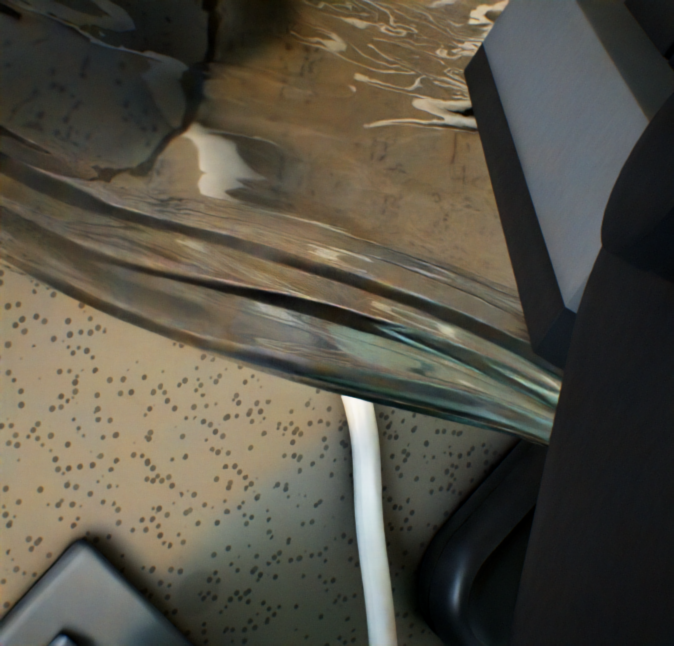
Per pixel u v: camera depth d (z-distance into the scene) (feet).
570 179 0.173
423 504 1.256
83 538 1.099
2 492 1.057
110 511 1.105
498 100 0.223
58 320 1.049
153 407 1.103
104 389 1.080
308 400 1.172
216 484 1.147
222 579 1.170
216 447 1.139
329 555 1.218
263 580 1.190
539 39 0.220
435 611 1.239
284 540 1.191
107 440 1.090
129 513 1.114
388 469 1.228
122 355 1.081
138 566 1.128
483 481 1.283
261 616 1.197
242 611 1.187
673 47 0.213
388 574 1.202
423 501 1.255
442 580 1.231
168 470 1.122
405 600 1.270
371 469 1.191
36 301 1.037
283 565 1.197
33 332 1.041
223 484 1.150
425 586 1.245
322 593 1.223
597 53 0.189
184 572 1.150
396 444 1.226
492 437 1.277
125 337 1.079
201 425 1.128
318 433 1.184
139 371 1.091
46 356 1.051
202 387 1.121
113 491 1.103
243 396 1.141
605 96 0.177
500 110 0.219
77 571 1.083
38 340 1.045
